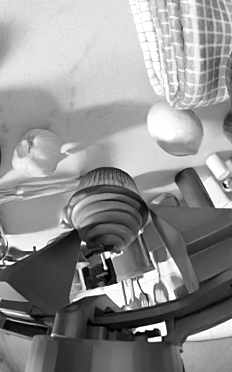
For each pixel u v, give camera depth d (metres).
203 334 0.317
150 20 0.073
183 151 0.147
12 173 0.202
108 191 0.107
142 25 0.088
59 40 0.091
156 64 0.112
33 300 0.065
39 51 0.093
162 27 0.068
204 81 0.089
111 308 0.056
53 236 0.425
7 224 0.306
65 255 0.106
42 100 0.137
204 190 0.297
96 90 0.148
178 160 0.295
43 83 0.122
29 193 0.176
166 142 0.149
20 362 0.685
